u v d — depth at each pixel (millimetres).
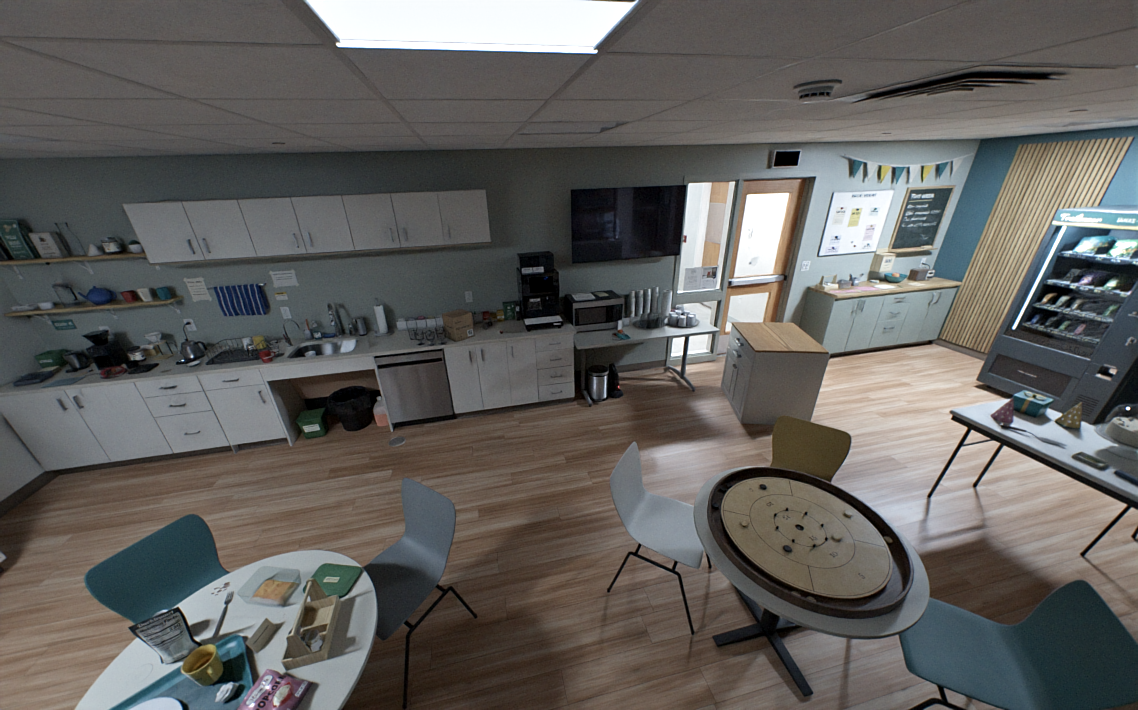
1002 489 2937
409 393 3740
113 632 2189
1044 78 1358
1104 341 3363
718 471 3215
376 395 4232
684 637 2069
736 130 2802
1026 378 3889
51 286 3309
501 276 4091
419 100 1422
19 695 1926
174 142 2354
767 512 1838
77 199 3114
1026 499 2842
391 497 3068
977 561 2410
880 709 1767
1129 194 3654
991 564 2389
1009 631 1598
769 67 1148
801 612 1442
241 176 3278
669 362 4992
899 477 3085
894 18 806
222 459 3573
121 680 1313
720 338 5163
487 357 3779
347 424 3866
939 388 4301
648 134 2856
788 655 1943
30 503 3138
